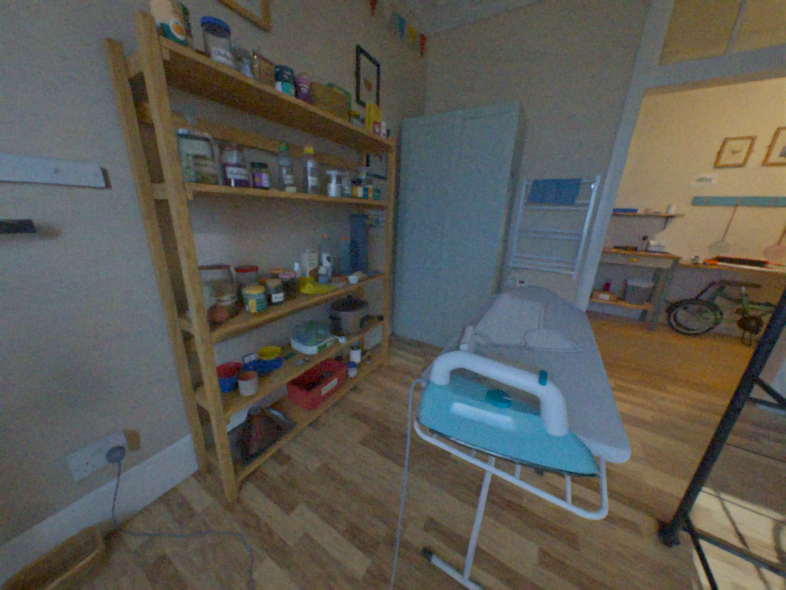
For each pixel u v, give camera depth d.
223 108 1.130
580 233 2.121
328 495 1.200
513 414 0.425
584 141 2.038
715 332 3.145
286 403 1.613
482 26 2.204
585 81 1.959
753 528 1.130
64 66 0.767
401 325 2.700
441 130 2.081
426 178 2.229
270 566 0.956
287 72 1.047
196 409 1.191
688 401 1.916
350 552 1.003
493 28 2.169
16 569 0.848
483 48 2.235
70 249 0.839
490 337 0.782
